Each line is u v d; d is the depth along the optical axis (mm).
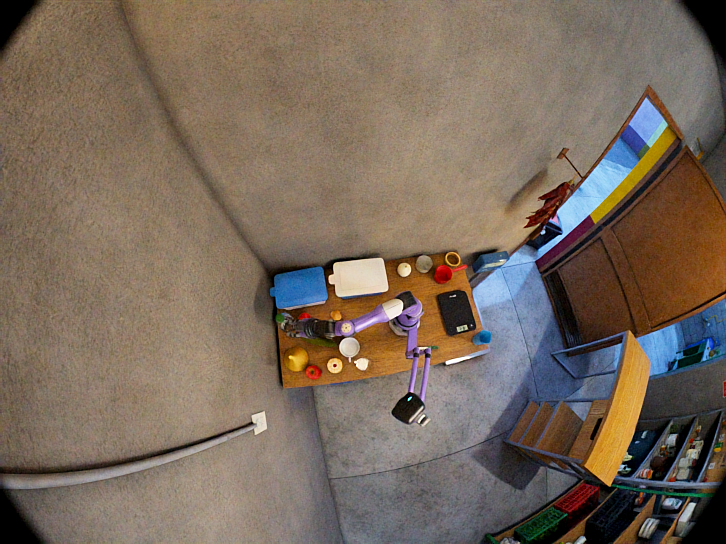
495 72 394
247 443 541
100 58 111
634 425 615
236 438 495
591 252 1463
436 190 813
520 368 1779
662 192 638
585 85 356
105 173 211
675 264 607
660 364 1506
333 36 316
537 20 231
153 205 351
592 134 531
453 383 1754
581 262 1599
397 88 448
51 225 117
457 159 680
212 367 500
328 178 691
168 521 147
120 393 200
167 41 209
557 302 1961
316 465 1204
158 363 312
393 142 600
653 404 1028
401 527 1170
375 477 1410
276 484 602
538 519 907
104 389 172
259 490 481
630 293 1044
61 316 128
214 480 327
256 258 999
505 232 1196
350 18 283
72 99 97
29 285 81
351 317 1137
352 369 1029
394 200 837
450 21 286
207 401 432
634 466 767
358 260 1144
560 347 1838
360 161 649
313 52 342
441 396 1710
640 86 249
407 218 952
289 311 1143
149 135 310
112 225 240
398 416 554
